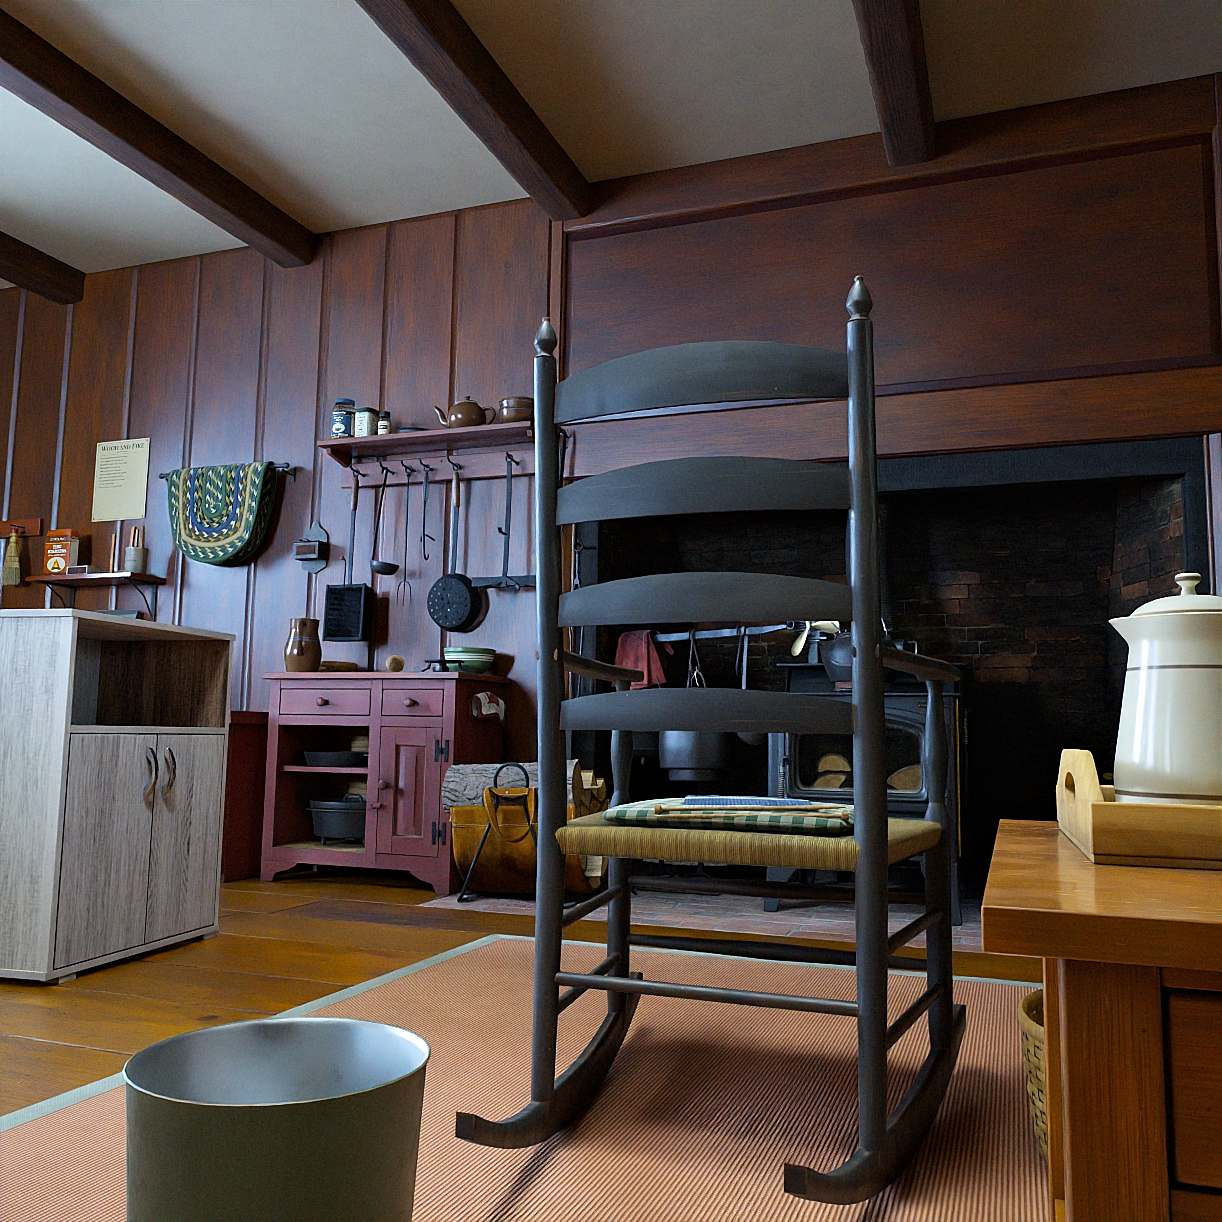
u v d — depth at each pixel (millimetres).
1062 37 3216
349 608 4144
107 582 4653
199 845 2740
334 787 4213
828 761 3424
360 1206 773
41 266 4790
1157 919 484
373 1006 2108
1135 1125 508
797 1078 1710
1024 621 3940
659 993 1364
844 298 3716
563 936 2897
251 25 3224
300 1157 748
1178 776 808
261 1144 741
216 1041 927
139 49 3347
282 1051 953
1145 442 3340
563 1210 1224
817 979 2409
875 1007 1263
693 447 3840
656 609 1375
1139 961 485
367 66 3415
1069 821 841
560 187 3878
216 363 4677
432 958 2556
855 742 1308
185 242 4680
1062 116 3517
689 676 3711
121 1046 1838
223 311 4696
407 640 4187
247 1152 740
